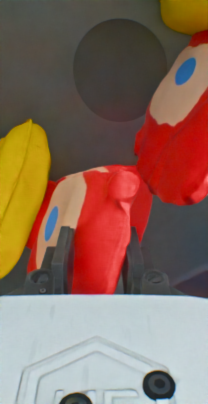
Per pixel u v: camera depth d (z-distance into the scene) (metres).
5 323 0.091
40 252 0.222
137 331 0.089
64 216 0.200
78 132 0.258
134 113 0.263
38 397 0.071
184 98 0.189
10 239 0.217
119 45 0.242
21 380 0.075
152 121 0.229
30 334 0.087
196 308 0.099
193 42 0.206
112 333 0.088
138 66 0.250
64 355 0.081
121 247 0.155
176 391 0.072
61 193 0.214
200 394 0.072
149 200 0.283
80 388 0.073
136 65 0.250
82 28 0.232
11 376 0.075
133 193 0.158
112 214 0.165
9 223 0.213
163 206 0.301
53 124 0.251
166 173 0.191
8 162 0.195
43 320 0.092
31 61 0.231
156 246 0.315
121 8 0.233
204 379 0.076
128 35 0.241
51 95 0.243
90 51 0.238
